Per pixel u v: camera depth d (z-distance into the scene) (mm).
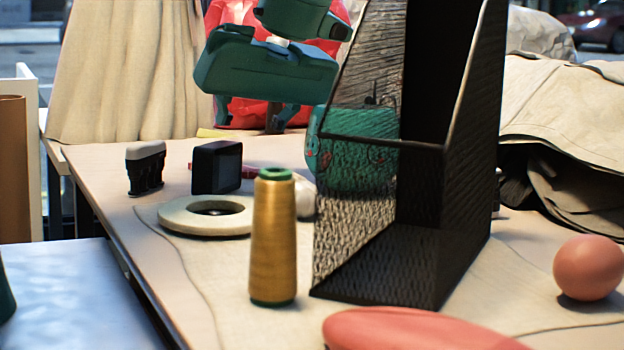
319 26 1017
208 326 628
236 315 648
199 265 756
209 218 845
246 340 603
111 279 862
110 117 1406
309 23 1001
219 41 992
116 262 914
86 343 707
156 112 1428
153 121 1427
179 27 1460
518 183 1019
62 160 1285
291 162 1204
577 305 691
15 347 687
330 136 660
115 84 1402
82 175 1074
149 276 726
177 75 1466
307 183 917
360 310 595
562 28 1706
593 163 905
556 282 692
